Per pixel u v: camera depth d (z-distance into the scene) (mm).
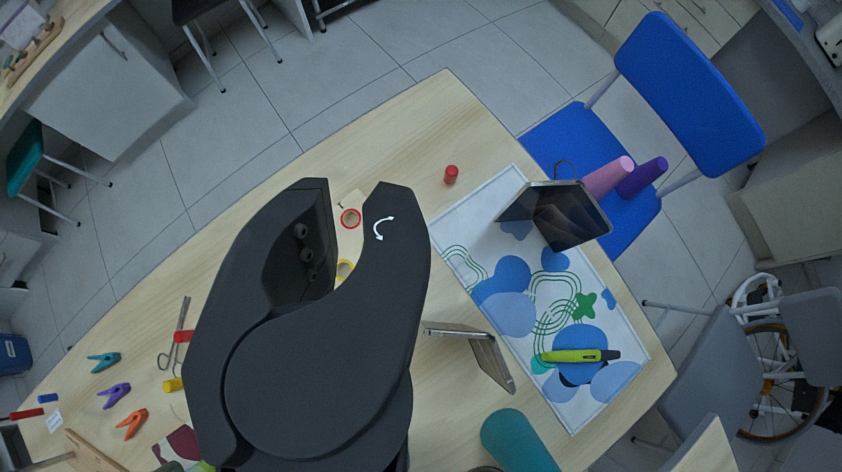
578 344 428
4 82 632
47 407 420
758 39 835
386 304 96
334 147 511
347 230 453
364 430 77
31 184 1184
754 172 1061
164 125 1347
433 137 509
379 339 89
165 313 462
